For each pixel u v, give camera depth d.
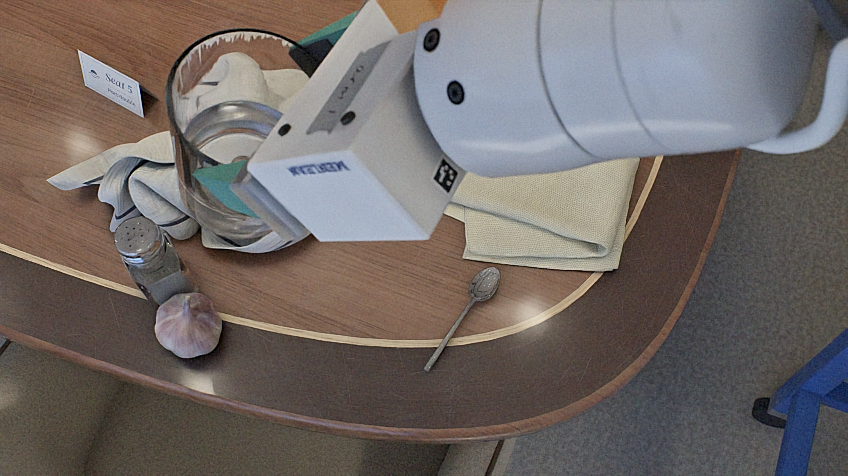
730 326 1.530
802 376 1.263
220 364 0.729
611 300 0.748
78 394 0.921
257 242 0.745
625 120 0.242
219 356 0.732
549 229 0.763
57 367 0.867
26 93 0.871
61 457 0.906
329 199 0.318
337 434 0.714
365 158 0.288
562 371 0.719
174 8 0.920
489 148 0.281
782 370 1.489
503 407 0.706
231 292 0.761
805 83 0.242
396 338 0.736
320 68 0.353
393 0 0.283
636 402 1.469
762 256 1.594
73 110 0.859
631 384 1.484
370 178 0.290
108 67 0.831
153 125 0.848
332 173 0.300
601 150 0.262
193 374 0.725
